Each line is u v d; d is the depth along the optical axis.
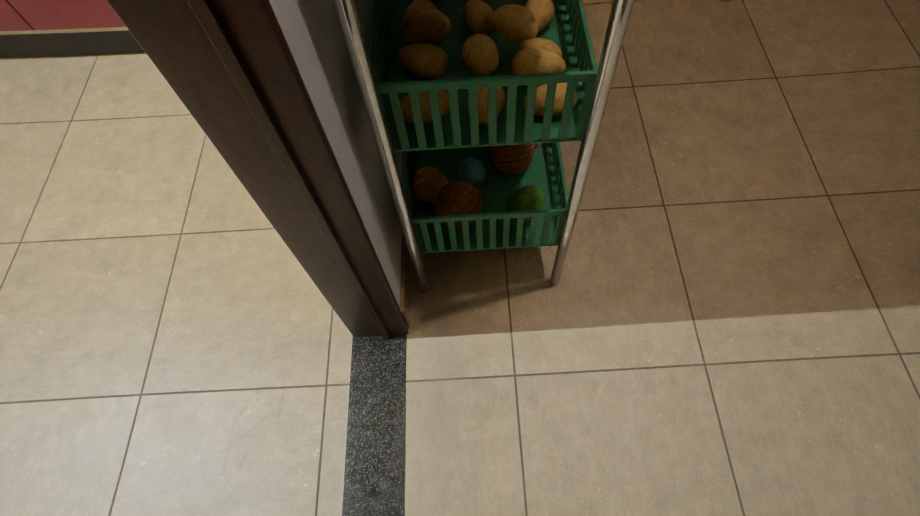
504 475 0.989
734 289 1.147
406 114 0.755
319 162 0.595
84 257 1.251
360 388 1.076
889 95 1.387
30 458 1.038
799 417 1.017
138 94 1.500
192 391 1.088
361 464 1.006
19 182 1.365
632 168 1.311
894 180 1.263
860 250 1.179
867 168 1.282
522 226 0.978
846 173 1.278
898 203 1.232
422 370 1.090
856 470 0.969
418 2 0.847
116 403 1.082
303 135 0.554
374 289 0.912
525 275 1.184
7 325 1.175
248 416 1.059
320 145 0.570
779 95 1.404
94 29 1.473
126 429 1.056
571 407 1.043
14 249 1.269
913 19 1.513
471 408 1.050
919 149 1.302
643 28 1.546
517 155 1.054
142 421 1.062
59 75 1.547
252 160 0.587
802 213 1.230
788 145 1.325
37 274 1.234
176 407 1.073
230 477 1.006
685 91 1.424
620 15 0.552
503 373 1.081
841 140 1.325
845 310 1.115
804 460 0.980
